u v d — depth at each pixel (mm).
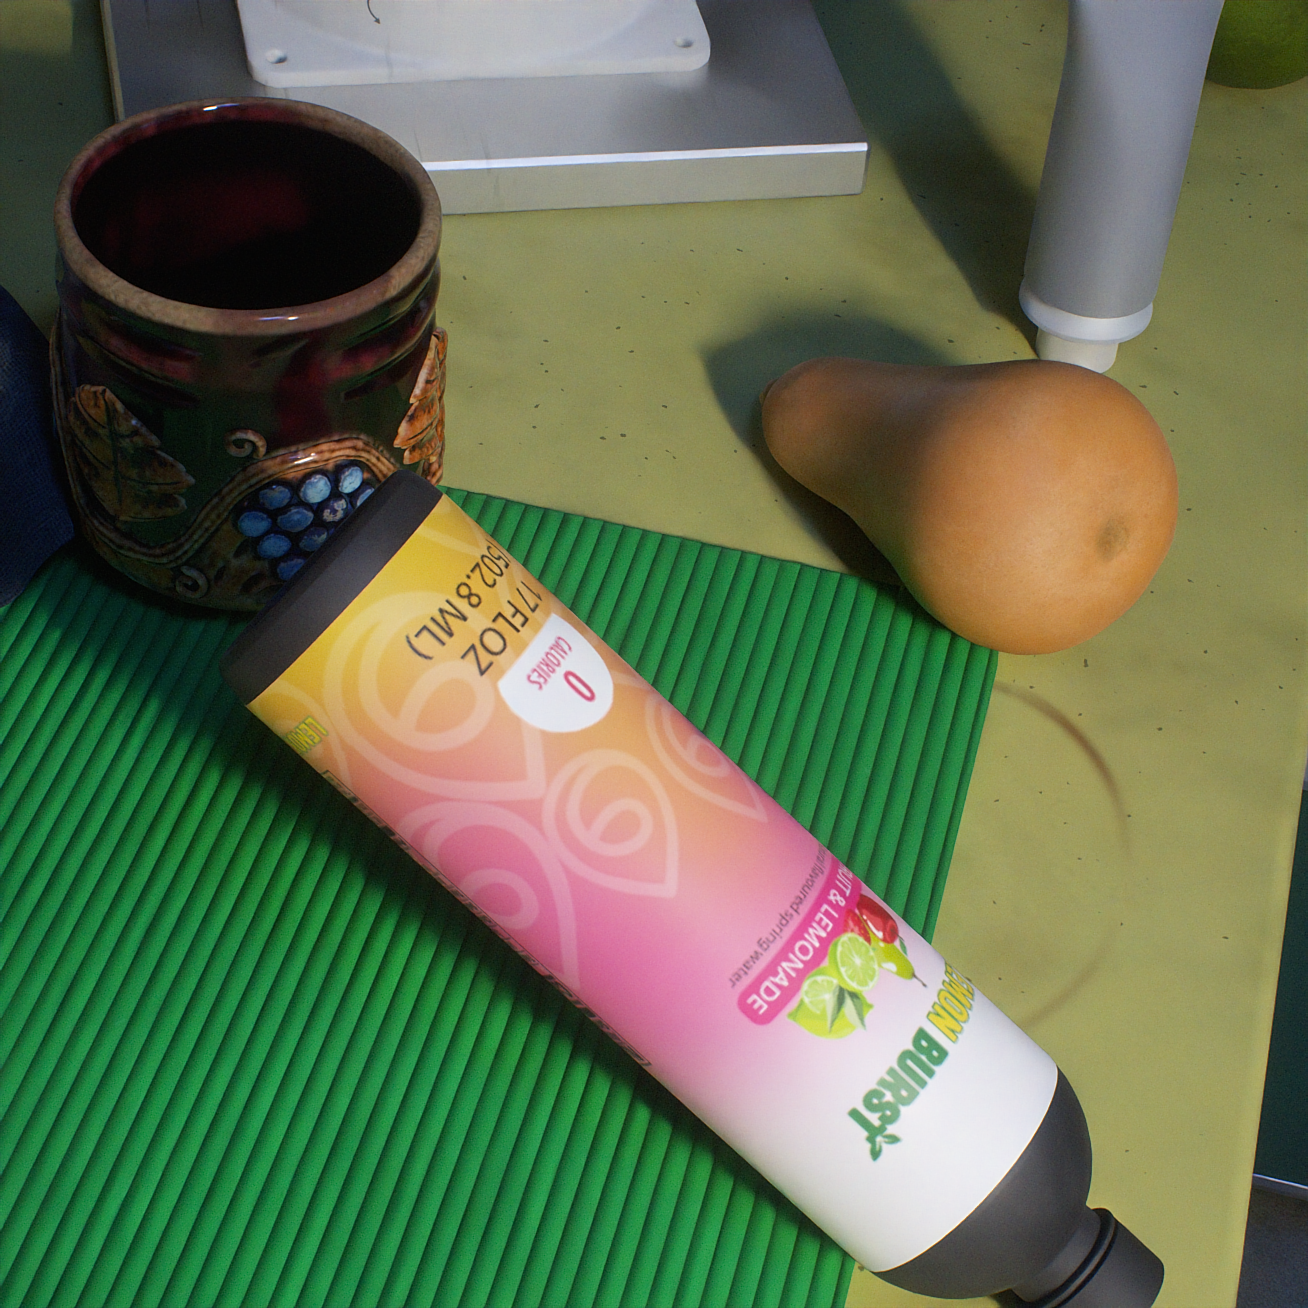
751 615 763
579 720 574
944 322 860
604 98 892
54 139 887
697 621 760
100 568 756
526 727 570
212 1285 612
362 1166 636
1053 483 717
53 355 724
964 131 928
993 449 718
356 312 685
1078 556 722
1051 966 695
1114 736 749
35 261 846
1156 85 784
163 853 692
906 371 769
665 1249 627
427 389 721
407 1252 622
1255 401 847
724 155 879
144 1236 619
